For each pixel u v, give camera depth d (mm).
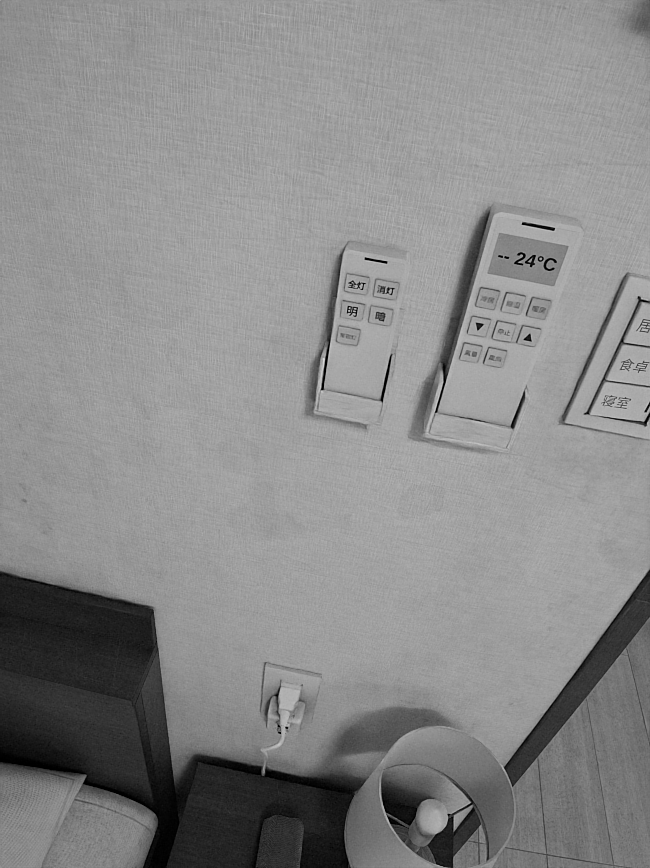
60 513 616
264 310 440
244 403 494
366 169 370
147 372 490
